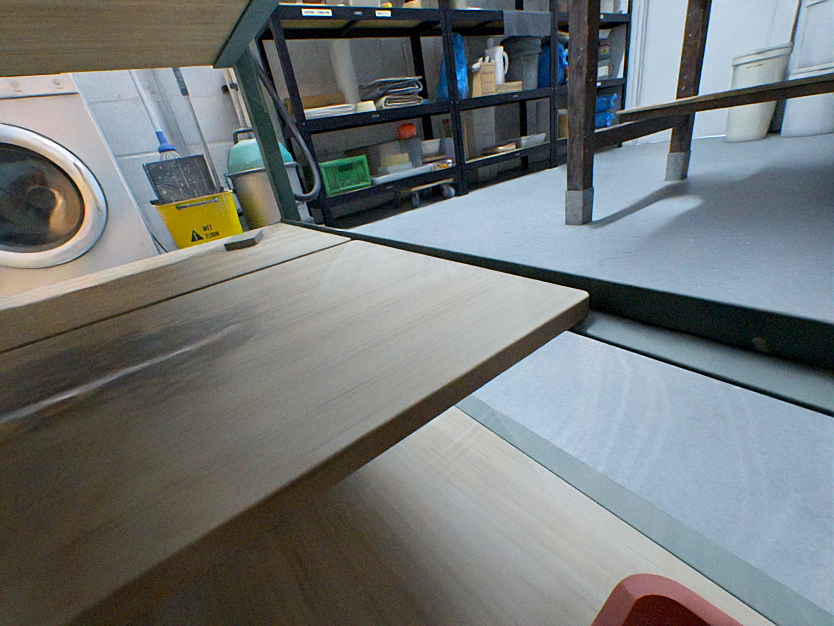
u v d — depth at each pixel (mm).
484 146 2878
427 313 192
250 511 101
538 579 213
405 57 2445
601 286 181
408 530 254
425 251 293
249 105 511
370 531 258
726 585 196
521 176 2846
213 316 245
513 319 170
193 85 1849
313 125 1807
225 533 98
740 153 2138
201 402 152
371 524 263
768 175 1568
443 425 340
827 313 639
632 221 1312
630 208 1472
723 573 201
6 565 97
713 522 367
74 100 1218
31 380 202
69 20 298
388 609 213
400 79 2053
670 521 230
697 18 1509
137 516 104
